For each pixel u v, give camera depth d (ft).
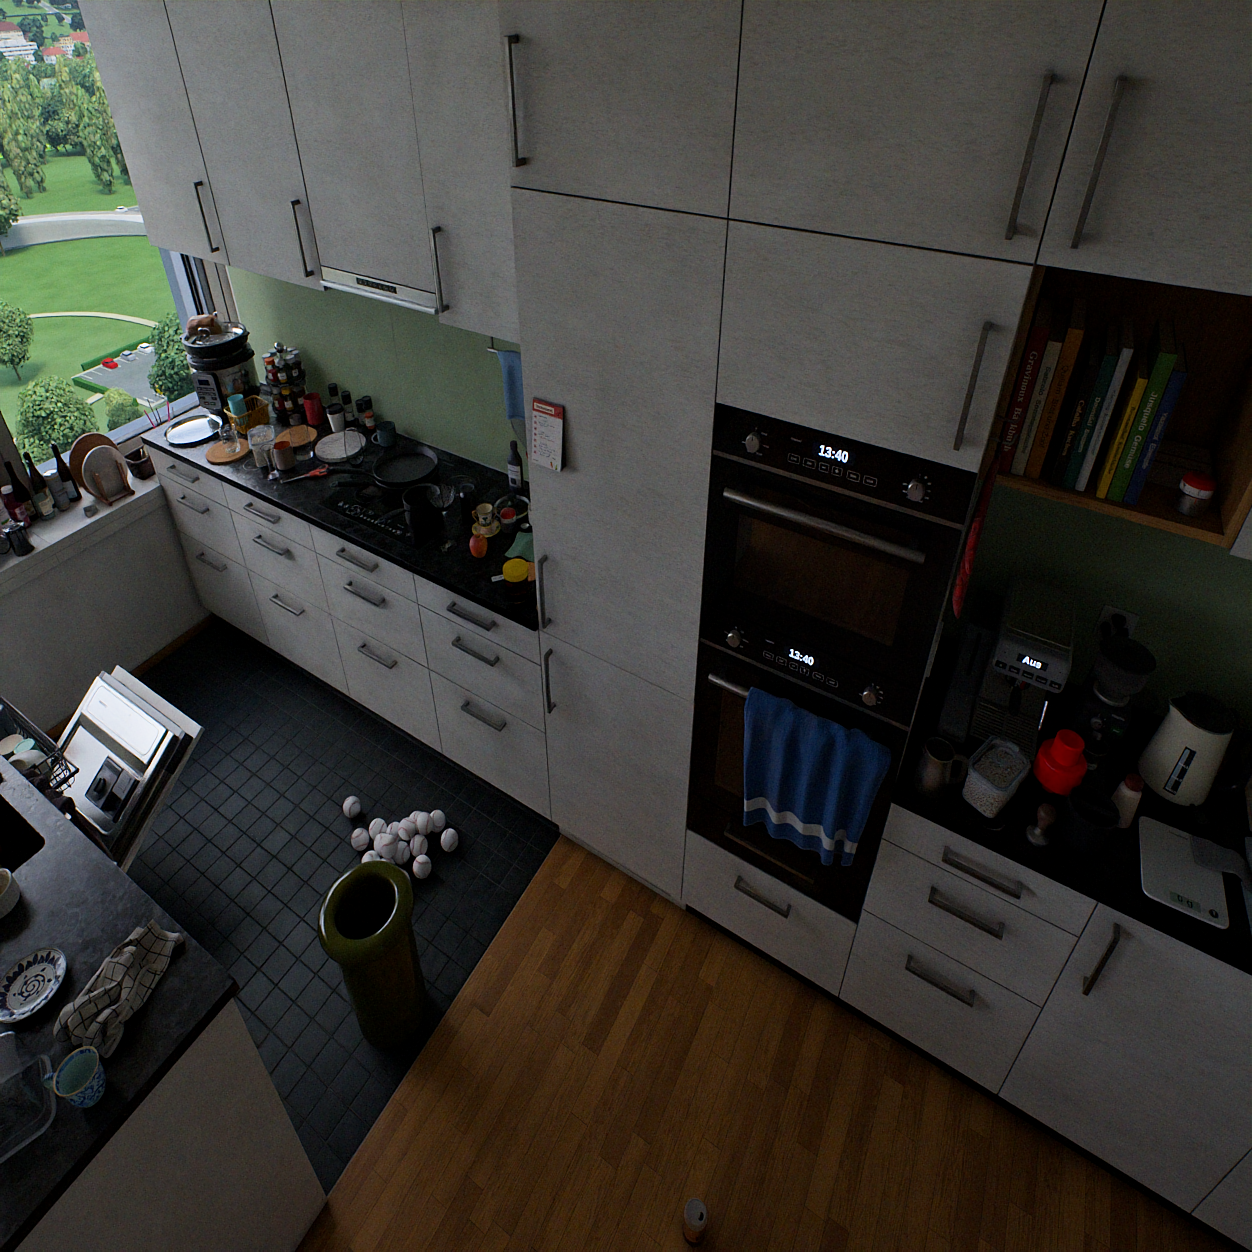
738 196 4.812
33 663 10.543
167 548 11.895
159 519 11.662
